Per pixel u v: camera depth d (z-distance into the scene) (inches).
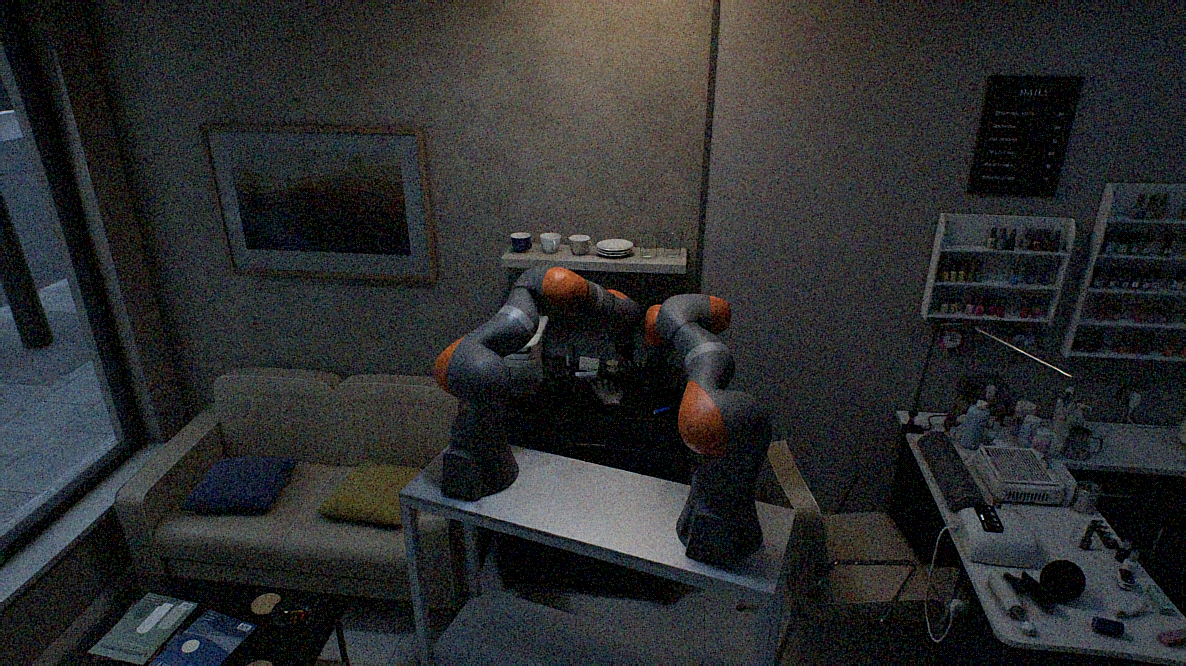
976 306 112.14
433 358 131.50
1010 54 98.78
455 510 89.77
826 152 107.56
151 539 118.30
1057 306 112.01
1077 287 110.07
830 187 109.53
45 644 113.30
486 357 87.20
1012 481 99.09
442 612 124.19
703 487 80.24
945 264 109.88
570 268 112.15
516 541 123.67
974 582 86.97
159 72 116.59
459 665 103.60
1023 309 111.07
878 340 118.38
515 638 102.61
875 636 118.50
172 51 114.88
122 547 128.78
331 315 130.74
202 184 123.68
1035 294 111.28
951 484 100.12
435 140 114.96
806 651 116.05
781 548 82.52
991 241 107.64
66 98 112.26
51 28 108.64
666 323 87.68
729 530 78.64
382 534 115.43
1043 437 107.10
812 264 114.72
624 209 115.23
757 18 101.51
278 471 125.26
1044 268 109.48
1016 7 96.38
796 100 105.20
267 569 118.61
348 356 133.83
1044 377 117.00
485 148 114.36
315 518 119.41
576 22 105.00
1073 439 108.05
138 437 136.45
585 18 104.62
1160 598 82.60
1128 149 101.53
